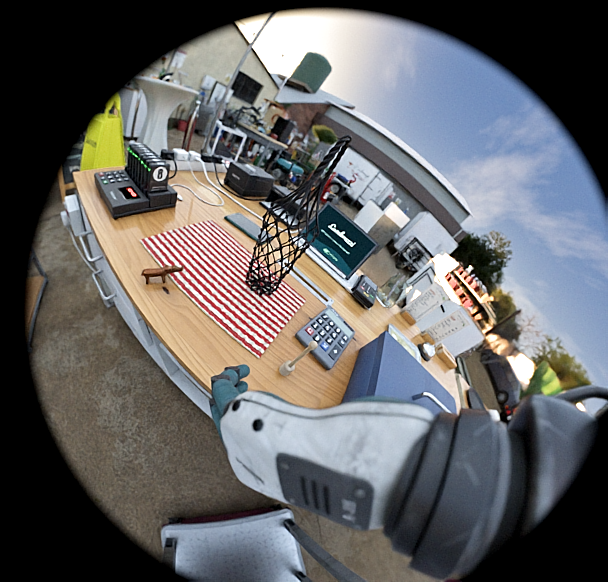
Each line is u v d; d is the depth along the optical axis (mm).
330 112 6118
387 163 6277
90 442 289
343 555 506
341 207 5829
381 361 320
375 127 5982
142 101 1019
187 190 422
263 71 2776
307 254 586
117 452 351
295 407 75
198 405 639
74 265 514
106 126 308
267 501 584
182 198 389
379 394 265
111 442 356
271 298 377
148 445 456
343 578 193
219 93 2606
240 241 433
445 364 781
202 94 2341
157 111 752
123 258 212
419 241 4542
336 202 5332
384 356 336
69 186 468
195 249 323
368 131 6178
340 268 608
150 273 218
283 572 300
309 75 4901
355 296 577
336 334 414
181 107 2289
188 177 465
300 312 411
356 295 574
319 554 289
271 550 357
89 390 388
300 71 4718
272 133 2220
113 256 199
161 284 243
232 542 322
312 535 544
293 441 60
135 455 396
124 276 202
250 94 3323
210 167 561
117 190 222
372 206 3449
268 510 504
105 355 510
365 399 70
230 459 73
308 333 364
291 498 55
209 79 2063
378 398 70
